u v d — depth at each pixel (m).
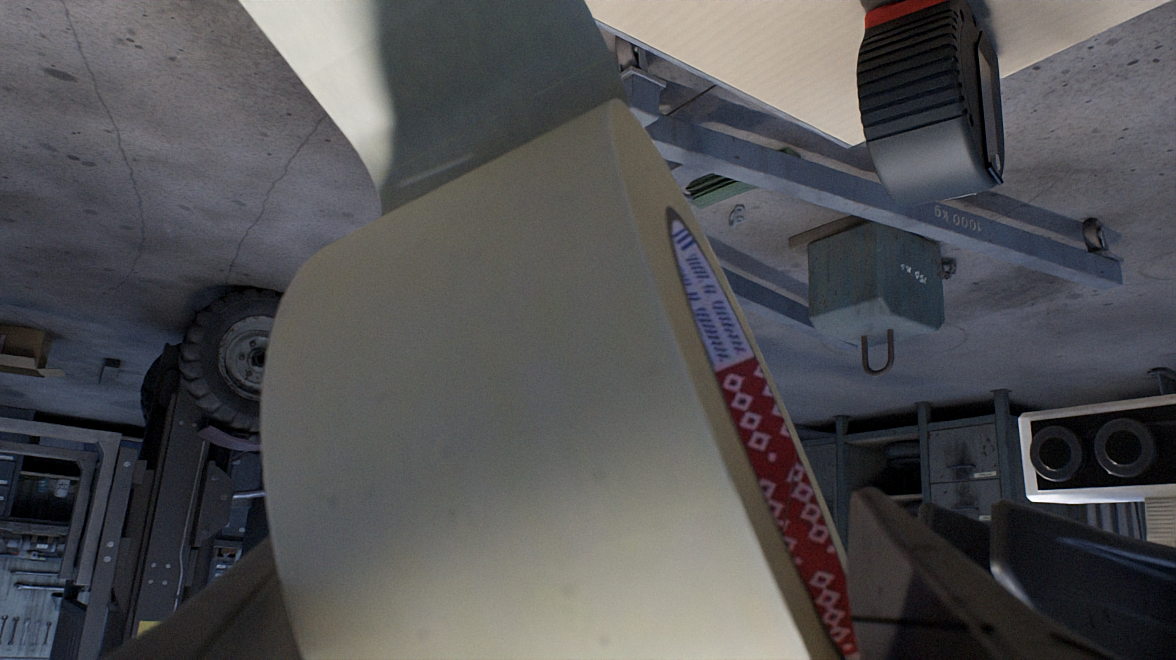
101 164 2.480
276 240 2.972
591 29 0.120
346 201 2.628
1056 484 0.234
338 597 0.073
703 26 0.366
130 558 3.276
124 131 2.281
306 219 2.780
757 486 0.078
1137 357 3.666
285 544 0.076
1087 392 4.276
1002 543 0.143
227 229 2.902
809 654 0.066
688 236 0.120
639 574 0.066
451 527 0.071
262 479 4.327
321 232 2.878
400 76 0.122
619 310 0.071
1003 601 0.070
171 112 2.172
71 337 4.450
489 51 0.121
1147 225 2.448
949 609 0.070
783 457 0.138
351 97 0.124
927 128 0.312
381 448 0.075
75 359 4.937
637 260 0.072
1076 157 2.114
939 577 0.074
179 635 0.066
